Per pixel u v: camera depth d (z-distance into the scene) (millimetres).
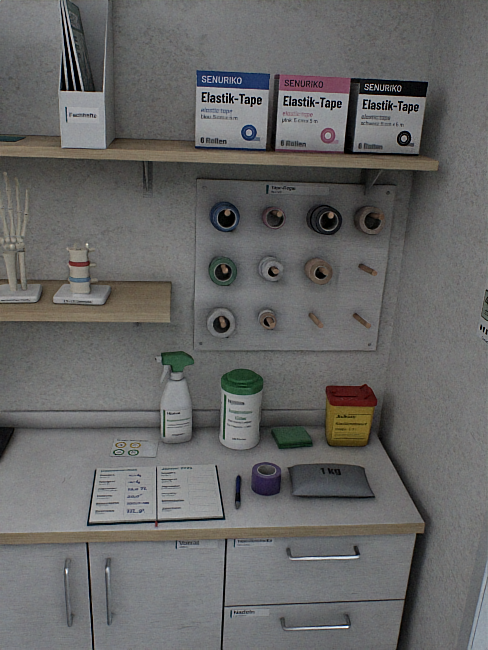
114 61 1506
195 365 1804
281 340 1780
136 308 1499
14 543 1406
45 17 1459
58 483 1573
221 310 1680
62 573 1464
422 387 1595
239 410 1707
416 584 1622
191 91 1546
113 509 1475
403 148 1465
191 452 1729
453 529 1409
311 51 1539
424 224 1590
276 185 1626
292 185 1630
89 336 1744
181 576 1499
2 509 1470
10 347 1734
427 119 1575
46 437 1766
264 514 1497
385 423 1876
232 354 1803
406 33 1544
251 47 1523
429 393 1551
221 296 1718
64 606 1498
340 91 1400
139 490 1547
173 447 1748
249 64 1536
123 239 1658
